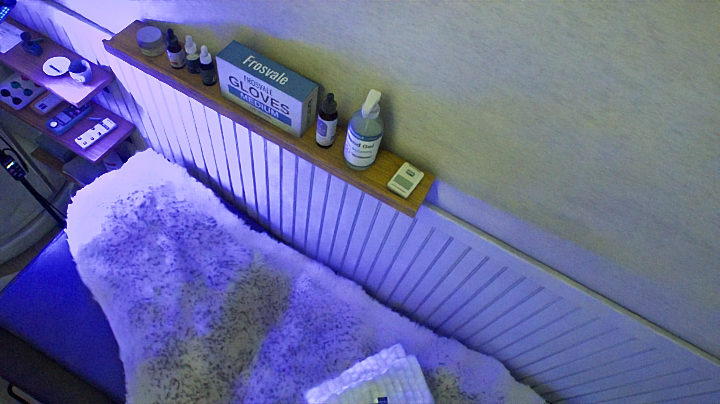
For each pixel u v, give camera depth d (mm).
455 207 1084
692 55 585
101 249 1298
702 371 1064
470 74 780
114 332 1241
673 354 1069
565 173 842
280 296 1519
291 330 1461
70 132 1550
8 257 2158
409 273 1445
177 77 1027
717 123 634
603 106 703
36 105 1569
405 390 1338
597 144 761
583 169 815
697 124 650
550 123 776
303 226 1563
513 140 844
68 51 1409
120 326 1255
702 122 644
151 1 1046
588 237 941
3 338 1197
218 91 1040
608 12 597
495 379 1489
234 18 957
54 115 1573
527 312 1275
